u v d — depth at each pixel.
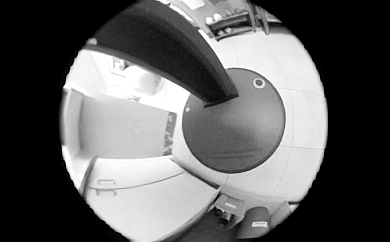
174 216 0.152
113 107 0.390
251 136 0.209
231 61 0.531
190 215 0.170
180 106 0.919
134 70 1.102
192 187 0.392
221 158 0.266
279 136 0.140
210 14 0.287
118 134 0.439
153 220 0.099
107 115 0.353
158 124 0.750
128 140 0.512
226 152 0.258
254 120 0.209
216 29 0.551
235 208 0.228
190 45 0.091
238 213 0.179
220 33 0.507
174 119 0.906
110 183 0.163
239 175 0.383
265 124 0.181
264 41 0.245
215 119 0.314
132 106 0.525
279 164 0.219
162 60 0.115
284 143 0.228
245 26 0.283
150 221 0.089
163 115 0.787
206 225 0.249
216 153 0.284
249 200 0.257
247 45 0.395
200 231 0.179
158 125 0.751
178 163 0.796
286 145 0.215
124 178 0.268
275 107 0.157
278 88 0.271
